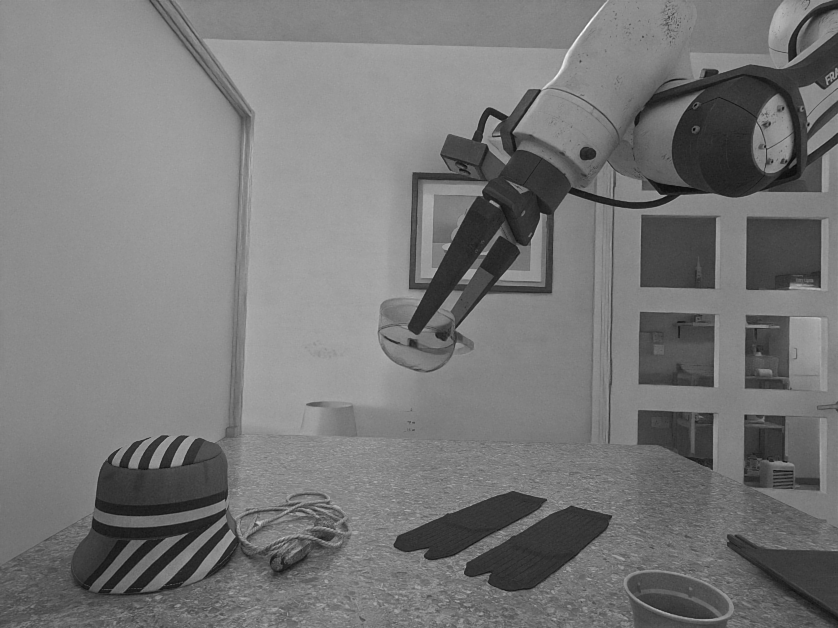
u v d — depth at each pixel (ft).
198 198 4.256
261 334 6.919
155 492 2.177
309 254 6.949
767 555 2.430
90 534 2.270
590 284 6.916
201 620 1.908
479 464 4.298
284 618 1.938
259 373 6.903
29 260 2.398
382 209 6.962
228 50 7.041
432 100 7.005
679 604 1.743
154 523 2.166
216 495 2.390
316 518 2.930
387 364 6.897
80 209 2.753
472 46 7.025
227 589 2.137
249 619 1.924
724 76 1.418
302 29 6.749
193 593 2.097
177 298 3.930
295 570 2.323
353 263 6.942
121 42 3.084
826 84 1.434
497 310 6.912
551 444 5.174
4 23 2.210
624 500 3.466
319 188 6.976
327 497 3.279
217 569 2.276
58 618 1.892
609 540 2.776
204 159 4.352
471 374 6.887
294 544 2.376
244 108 5.034
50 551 2.438
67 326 2.678
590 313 6.904
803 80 1.390
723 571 2.446
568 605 2.094
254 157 6.993
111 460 2.275
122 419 3.223
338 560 2.437
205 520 2.310
